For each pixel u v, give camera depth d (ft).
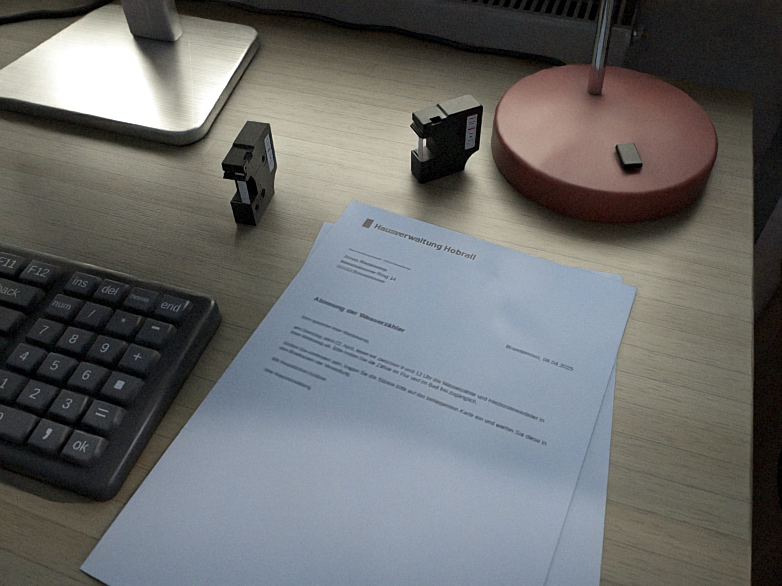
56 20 2.302
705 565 1.099
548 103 1.754
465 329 1.413
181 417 1.294
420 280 1.502
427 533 1.137
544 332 1.405
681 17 2.470
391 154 1.797
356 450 1.238
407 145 1.821
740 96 1.951
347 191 1.704
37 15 2.306
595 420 1.270
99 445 1.187
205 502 1.178
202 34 2.128
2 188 1.735
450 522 1.149
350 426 1.270
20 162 1.803
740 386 1.319
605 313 1.435
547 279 1.499
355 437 1.256
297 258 1.558
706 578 1.086
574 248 1.566
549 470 1.207
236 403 1.306
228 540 1.134
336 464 1.221
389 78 2.031
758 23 2.395
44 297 1.414
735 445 1.237
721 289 1.480
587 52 2.293
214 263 1.552
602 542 1.125
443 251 1.558
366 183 1.723
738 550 1.113
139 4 2.026
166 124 1.823
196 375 1.355
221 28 2.150
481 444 1.242
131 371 1.287
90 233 1.622
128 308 1.375
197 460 1.229
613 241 1.579
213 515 1.162
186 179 1.744
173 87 1.937
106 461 1.186
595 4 2.446
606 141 1.641
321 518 1.157
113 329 1.335
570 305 1.450
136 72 1.993
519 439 1.248
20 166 1.792
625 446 1.240
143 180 1.745
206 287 1.505
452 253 1.554
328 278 1.510
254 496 1.184
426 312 1.444
